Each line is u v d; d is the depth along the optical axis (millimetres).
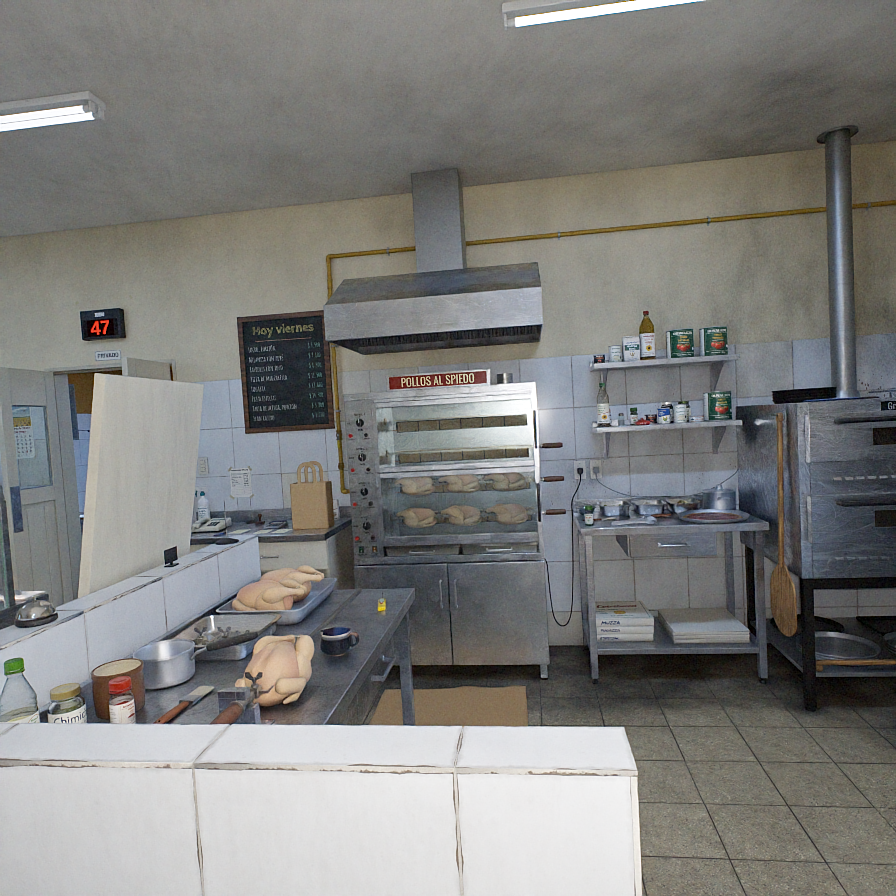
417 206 3723
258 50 2437
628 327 3905
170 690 1549
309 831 764
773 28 2488
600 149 3536
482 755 758
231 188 3789
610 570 3999
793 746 2728
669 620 3654
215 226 4217
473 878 740
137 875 799
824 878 1965
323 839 762
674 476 3914
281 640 1590
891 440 3632
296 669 1462
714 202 3798
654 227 3833
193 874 788
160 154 3281
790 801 2353
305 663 1491
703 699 3215
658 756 2711
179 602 1928
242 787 773
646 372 3900
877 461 2899
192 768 780
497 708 3237
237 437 4276
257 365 4220
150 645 1661
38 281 4409
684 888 1958
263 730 853
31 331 4438
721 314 3829
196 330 4276
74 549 4606
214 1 2147
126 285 4324
